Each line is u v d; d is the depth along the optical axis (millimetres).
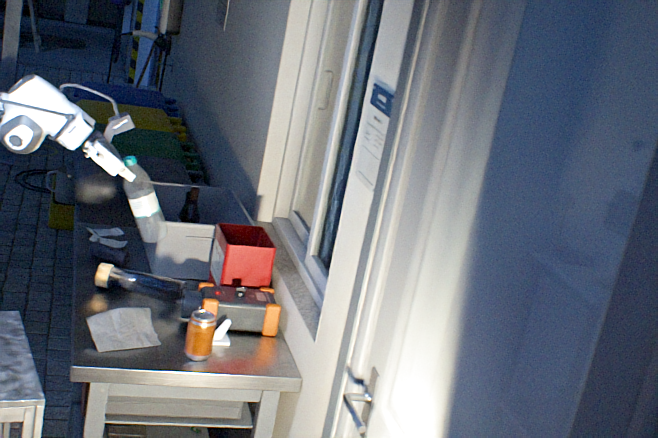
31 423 2041
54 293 4480
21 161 6440
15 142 2050
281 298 2585
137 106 4636
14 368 2129
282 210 3030
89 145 2010
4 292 4387
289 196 3020
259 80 3189
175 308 2538
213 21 4361
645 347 1044
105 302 2492
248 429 2806
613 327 1106
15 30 6073
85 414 2254
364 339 1905
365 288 1924
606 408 1102
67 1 13186
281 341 2463
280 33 2948
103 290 2564
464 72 1623
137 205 2145
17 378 2089
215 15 4320
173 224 2668
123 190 3374
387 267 1853
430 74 1740
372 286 1884
